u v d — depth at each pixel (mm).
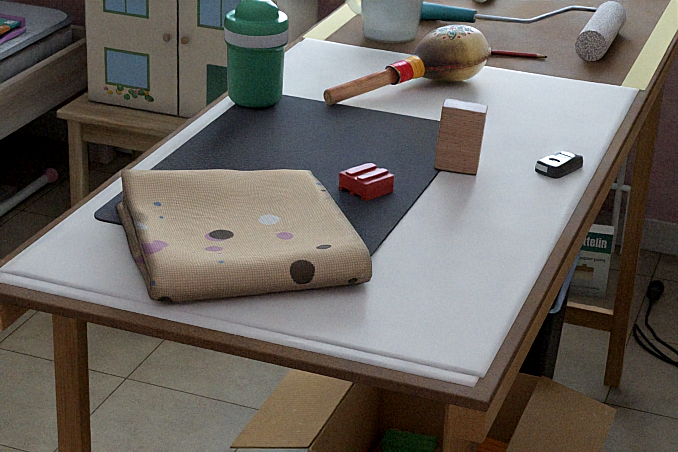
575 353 3045
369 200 1737
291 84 2108
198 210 1637
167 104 3292
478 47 2106
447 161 1826
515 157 1890
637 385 2938
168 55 3241
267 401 2507
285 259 1512
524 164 1869
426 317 1486
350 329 1456
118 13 3243
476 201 1756
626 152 2031
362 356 1409
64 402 1669
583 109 2065
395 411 2693
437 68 2089
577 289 3282
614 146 1942
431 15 2408
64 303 1481
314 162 1837
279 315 1476
